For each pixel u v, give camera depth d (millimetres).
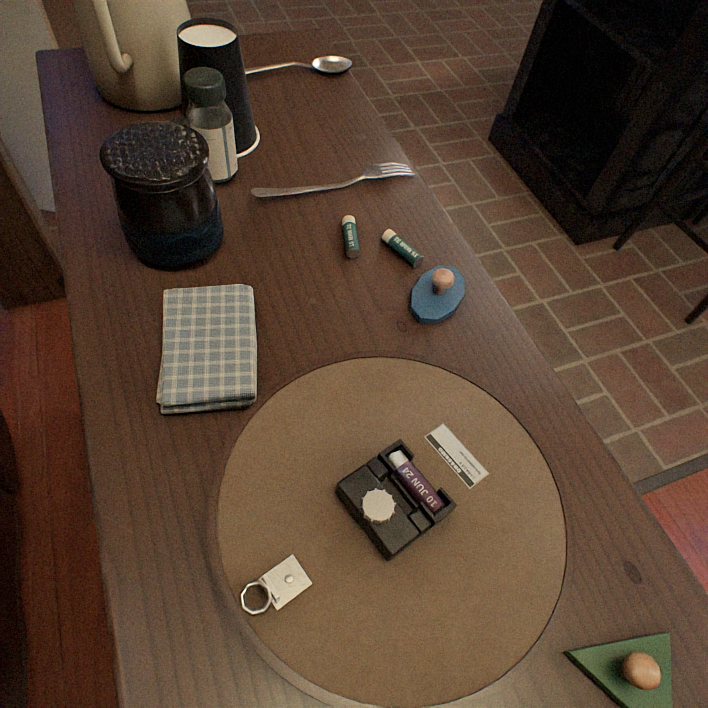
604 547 380
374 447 378
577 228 1675
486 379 453
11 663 821
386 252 527
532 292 1567
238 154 586
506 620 322
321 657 302
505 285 1572
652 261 1696
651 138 1408
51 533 1061
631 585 367
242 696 309
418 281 498
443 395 409
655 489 1245
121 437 392
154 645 319
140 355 433
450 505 341
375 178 575
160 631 324
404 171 594
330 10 2459
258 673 316
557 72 1810
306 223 540
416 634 313
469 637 315
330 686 294
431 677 301
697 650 347
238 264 499
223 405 402
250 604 314
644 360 1462
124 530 355
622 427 1333
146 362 430
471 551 344
